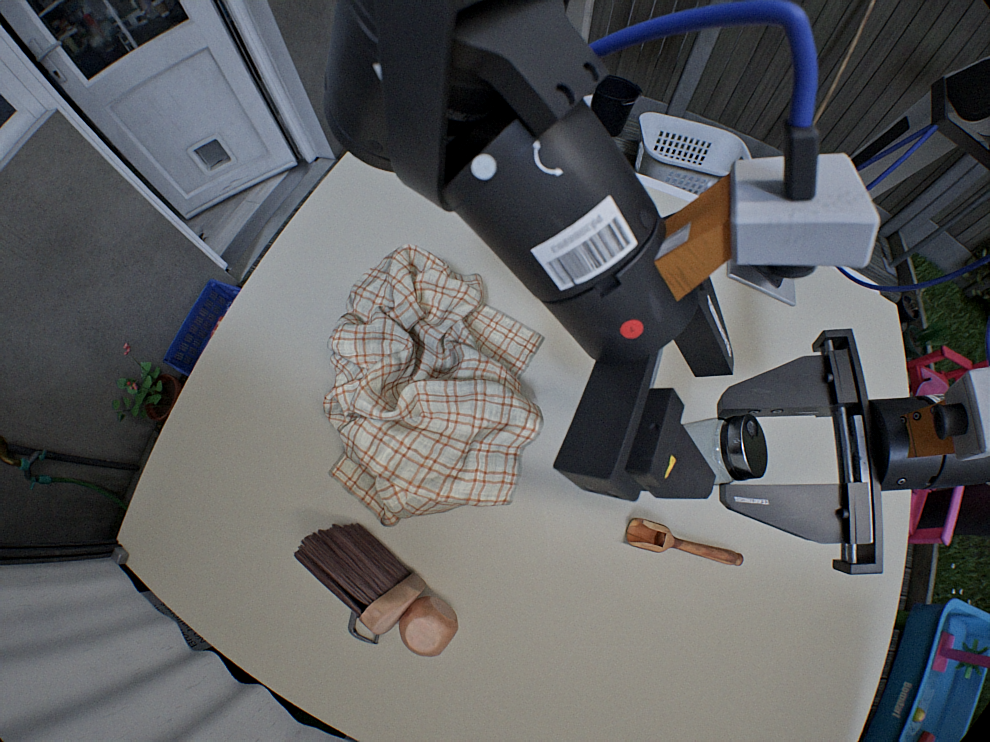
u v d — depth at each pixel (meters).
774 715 0.246
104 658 0.191
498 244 0.108
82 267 0.724
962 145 0.126
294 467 0.387
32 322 0.608
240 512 0.366
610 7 1.263
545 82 0.067
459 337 0.363
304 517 0.365
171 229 0.992
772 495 0.155
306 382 0.427
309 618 0.321
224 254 1.464
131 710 0.160
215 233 1.529
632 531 0.346
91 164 0.638
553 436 0.395
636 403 0.110
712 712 0.261
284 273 0.493
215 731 0.194
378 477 0.318
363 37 0.061
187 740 0.167
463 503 0.299
